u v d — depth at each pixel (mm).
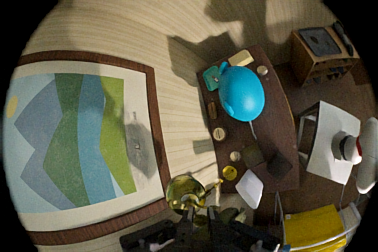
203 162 504
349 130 189
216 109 571
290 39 449
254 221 1085
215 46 645
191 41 579
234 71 302
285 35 429
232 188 537
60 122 135
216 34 531
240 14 354
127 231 202
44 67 73
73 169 147
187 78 549
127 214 205
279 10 232
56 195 98
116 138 240
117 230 171
